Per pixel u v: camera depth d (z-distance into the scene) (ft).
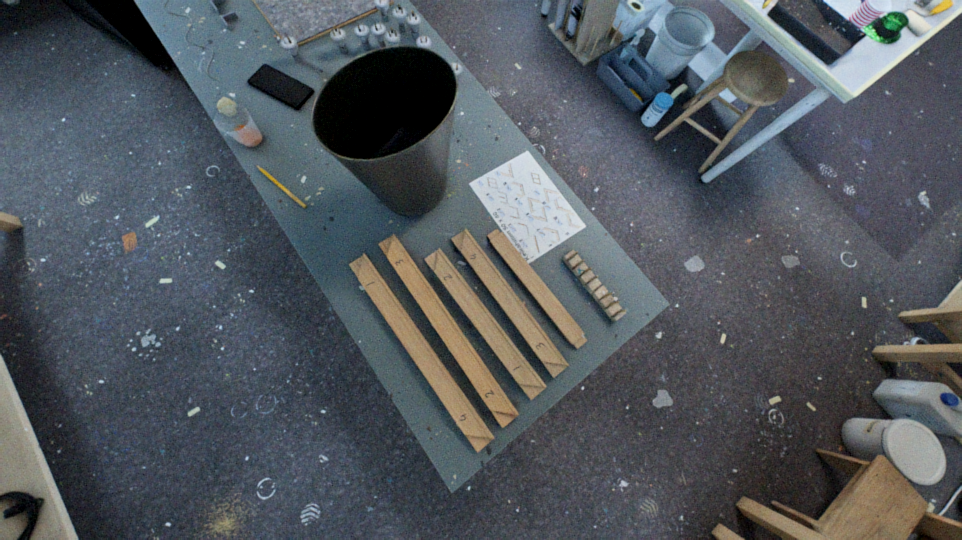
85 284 4.844
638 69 6.570
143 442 4.375
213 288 4.960
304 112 2.891
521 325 2.475
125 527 4.126
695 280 5.575
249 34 3.067
